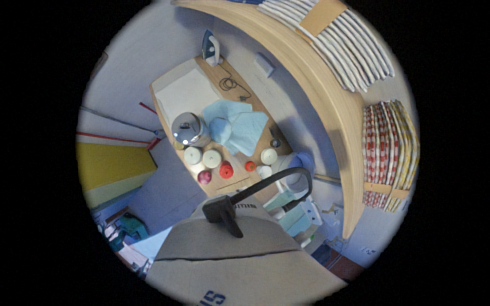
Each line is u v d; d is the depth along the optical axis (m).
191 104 0.456
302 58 0.055
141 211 0.837
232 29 0.282
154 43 0.178
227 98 0.519
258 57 0.322
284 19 0.050
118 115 0.298
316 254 0.808
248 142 0.498
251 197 0.077
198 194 1.209
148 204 0.926
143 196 0.914
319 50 0.061
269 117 0.578
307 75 0.063
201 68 0.484
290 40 0.055
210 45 0.369
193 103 0.459
